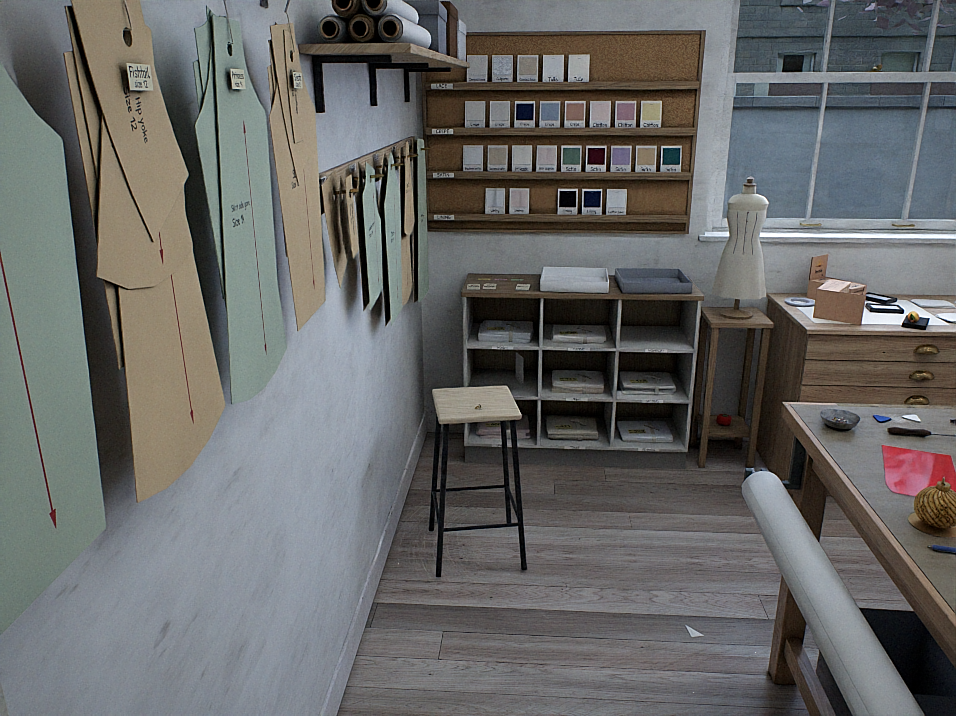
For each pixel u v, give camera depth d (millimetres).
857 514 1734
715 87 3594
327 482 2227
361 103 2558
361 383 2646
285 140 1541
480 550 3166
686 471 3808
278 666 1820
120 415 1096
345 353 2410
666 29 3531
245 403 1575
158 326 1035
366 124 2640
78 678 1007
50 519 802
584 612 2792
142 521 1165
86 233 1004
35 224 770
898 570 1537
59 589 962
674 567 3049
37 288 775
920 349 3274
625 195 3760
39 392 781
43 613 931
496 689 2437
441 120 3719
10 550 741
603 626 2719
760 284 3593
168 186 1047
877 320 3401
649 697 2403
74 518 844
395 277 2837
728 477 3748
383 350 3025
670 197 3756
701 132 3662
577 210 3808
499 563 3079
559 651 2600
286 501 1854
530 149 3725
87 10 852
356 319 2551
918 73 3626
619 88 3568
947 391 3339
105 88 890
